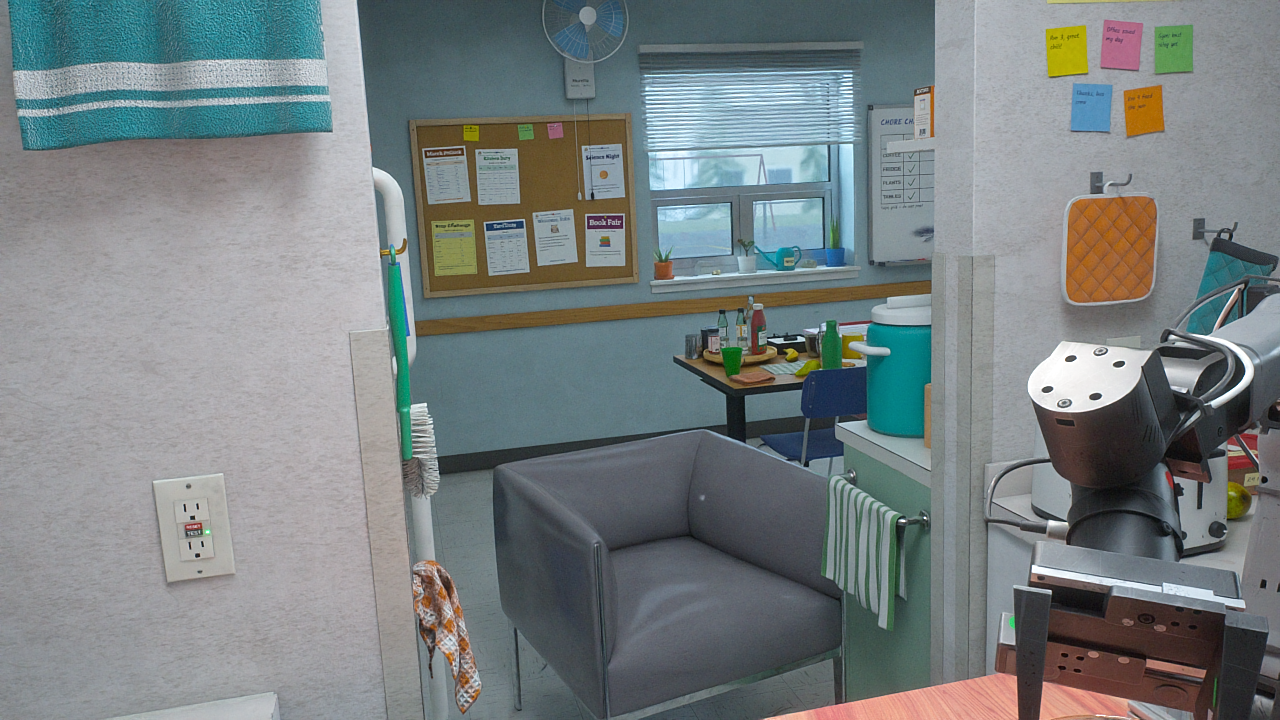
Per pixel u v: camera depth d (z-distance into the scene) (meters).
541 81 4.950
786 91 5.244
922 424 2.042
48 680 1.029
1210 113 1.666
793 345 4.016
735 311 5.401
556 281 5.113
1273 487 0.765
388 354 1.061
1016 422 1.666
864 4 5.312
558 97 4.983
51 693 1.031
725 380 3.551
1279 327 0.671
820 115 5.312
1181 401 0.569
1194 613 0.485
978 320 1.614
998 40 1.547
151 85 0.927
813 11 5.247
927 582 1.875
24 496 0.995
